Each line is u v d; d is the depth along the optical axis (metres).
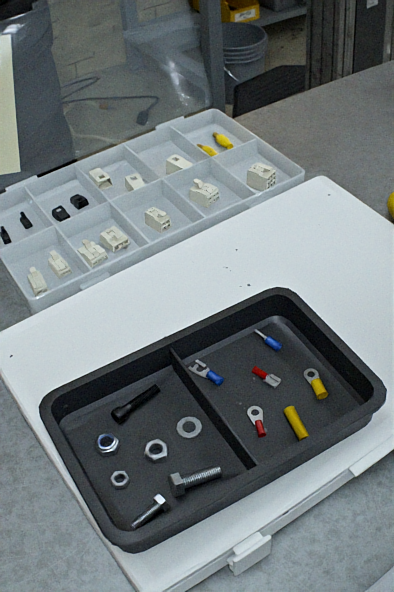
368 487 0.417
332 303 0.497
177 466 0.406
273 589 0.375
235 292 0.512
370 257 0.529
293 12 2.643
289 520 0.400
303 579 0.377
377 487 0.416
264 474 0.372
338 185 0.638
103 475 0.404
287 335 0.473
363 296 0.500
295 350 0.463
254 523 0.379
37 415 0.443
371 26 1.648
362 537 0.393
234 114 1.929
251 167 0.629
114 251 0.586
